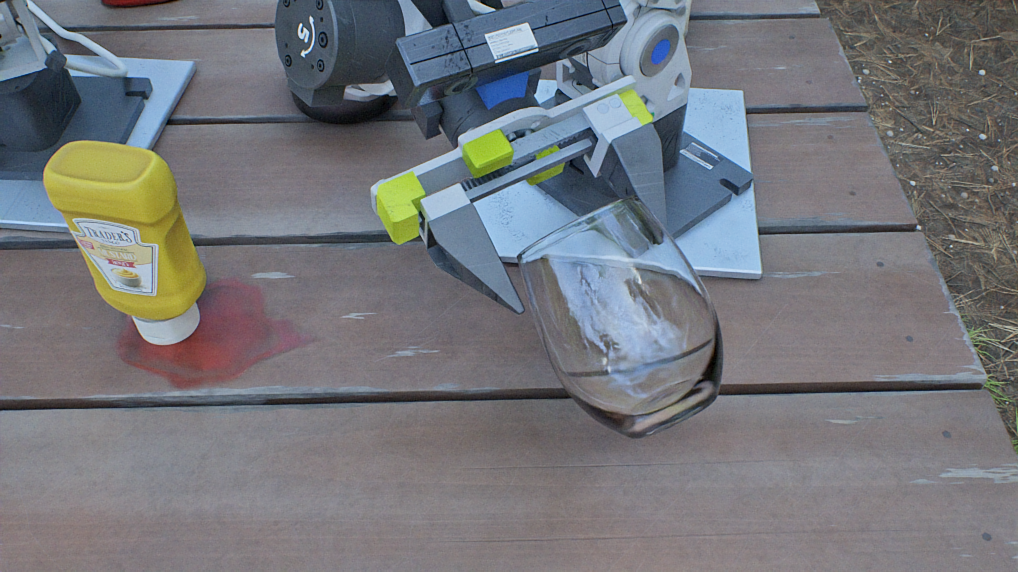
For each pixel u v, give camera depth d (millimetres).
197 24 912
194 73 857
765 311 660
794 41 883
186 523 554
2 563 538
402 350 640
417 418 602
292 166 769
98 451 588
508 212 717
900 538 544
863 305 663
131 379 625
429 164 498
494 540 545
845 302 665
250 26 914
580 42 481
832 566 533
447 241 472
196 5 934
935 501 560
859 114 808
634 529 549
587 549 541
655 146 505
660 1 605
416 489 568
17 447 590
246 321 657
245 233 717
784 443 587
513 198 727
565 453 584
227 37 895
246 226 722
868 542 542
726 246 690
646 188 500
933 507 557
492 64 456
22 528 553
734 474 573
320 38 472
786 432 593
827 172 758
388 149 782
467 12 469
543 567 534
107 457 585
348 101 777
